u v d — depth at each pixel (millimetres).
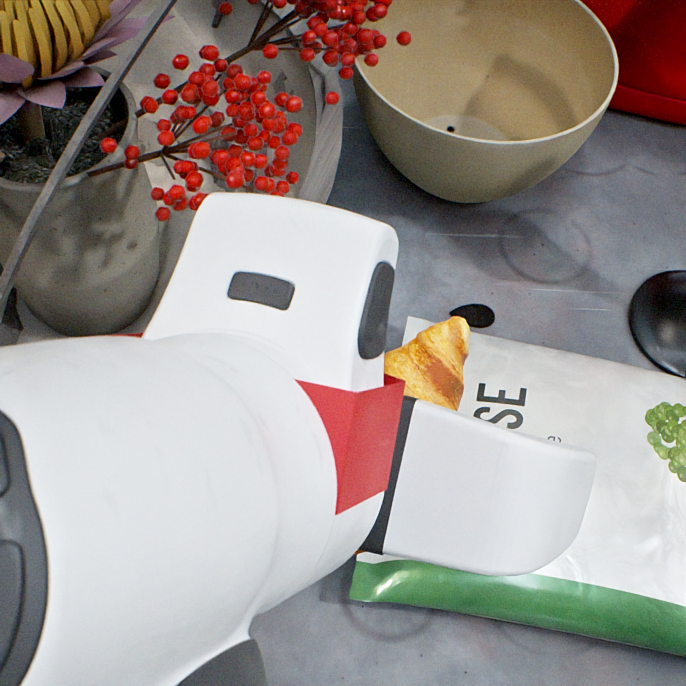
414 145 641
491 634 637
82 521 192
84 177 514
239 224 316
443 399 471
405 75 737
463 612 618
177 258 694
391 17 695
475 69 752
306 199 586
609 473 620
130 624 208
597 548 609
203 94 420
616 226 759
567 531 396
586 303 731
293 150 663
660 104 771
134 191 565
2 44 433
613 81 653
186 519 219
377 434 318
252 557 250
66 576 188
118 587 200
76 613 191
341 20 508
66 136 545
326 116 608
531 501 364
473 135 767
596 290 736
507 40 733
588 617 610
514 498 363
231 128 457
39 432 192
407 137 637
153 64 685
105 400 211
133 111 532
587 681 634
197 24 663
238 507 240
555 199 761
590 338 721
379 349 326
